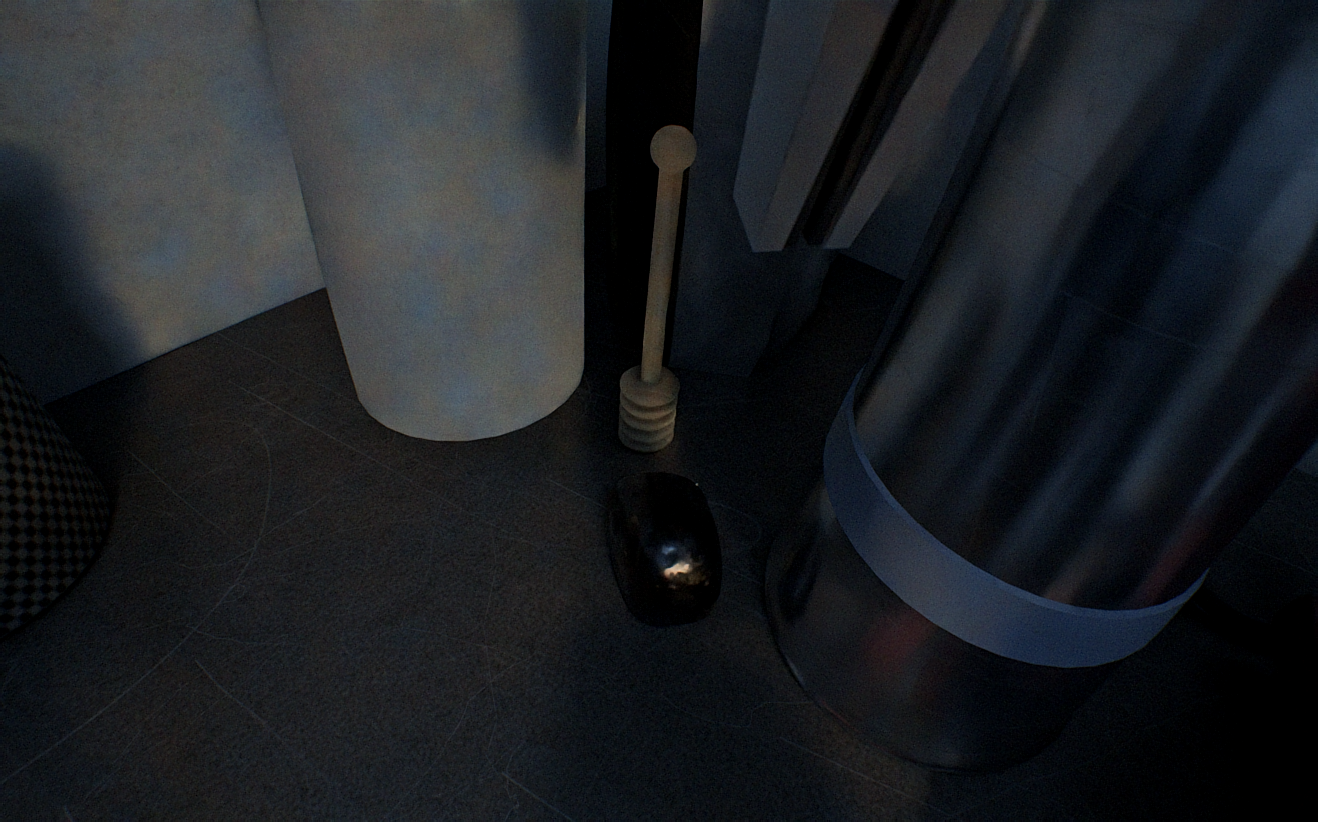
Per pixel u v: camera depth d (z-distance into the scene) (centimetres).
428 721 13.7
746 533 19.1
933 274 10.4
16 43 16.1
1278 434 7.3
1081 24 6.9
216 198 23.0
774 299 22.7
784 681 15.3
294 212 26.0
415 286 17.0
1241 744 14.0
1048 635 10.1
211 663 14.1
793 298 24.1
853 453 12.7
